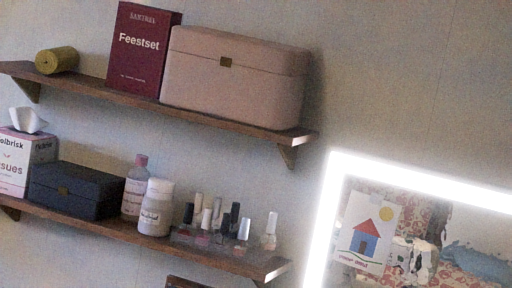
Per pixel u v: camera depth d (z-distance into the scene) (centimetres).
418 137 213.6
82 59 238.6
